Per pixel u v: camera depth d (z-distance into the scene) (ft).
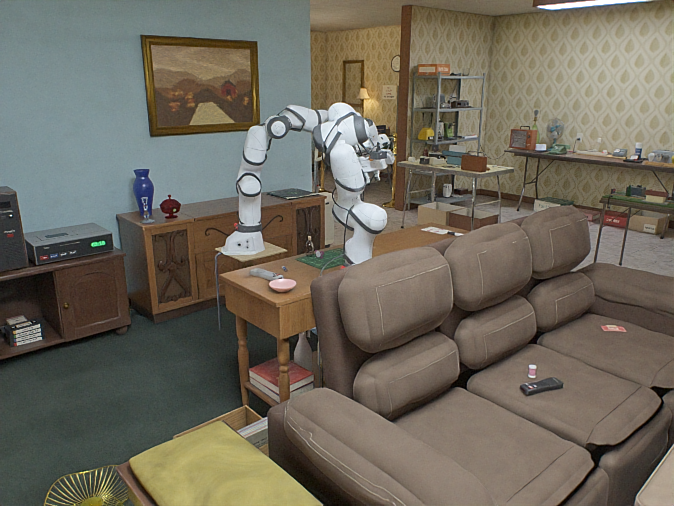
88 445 8.303
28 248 10.779
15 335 10.690
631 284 9.174
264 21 14.220
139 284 12.525
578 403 6.692
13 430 8.649
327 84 33.532
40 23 10.955
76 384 9.963
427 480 4.515
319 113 9.051
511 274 7.449
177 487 5.020
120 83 12.215
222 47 13.547
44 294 11.546
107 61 11.936
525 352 7.869
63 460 7.973
